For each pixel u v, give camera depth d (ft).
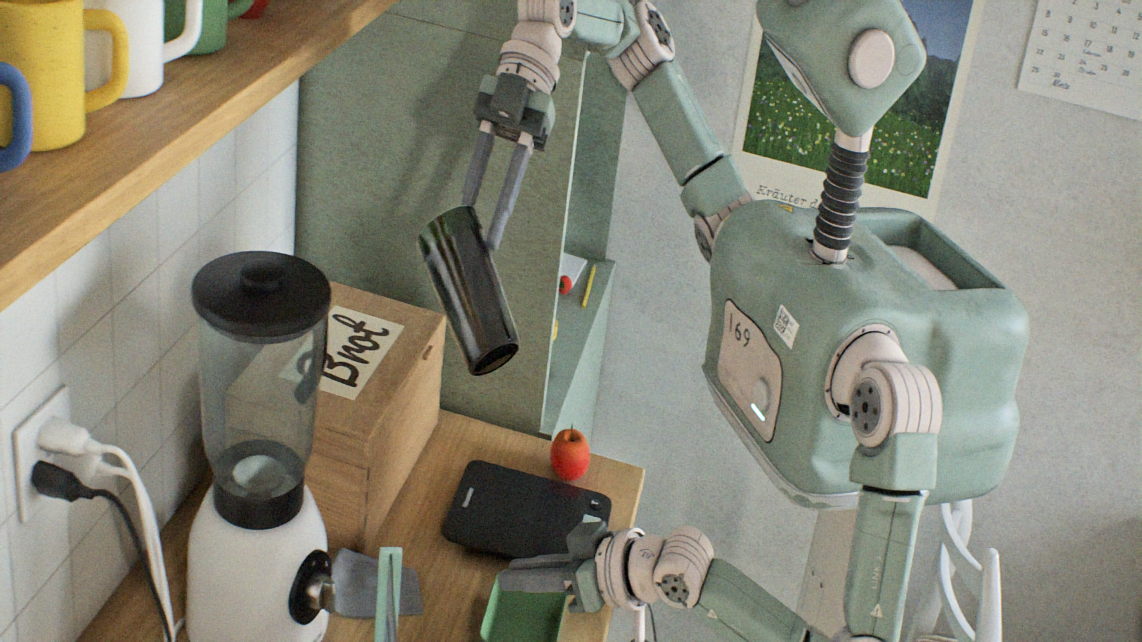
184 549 4.825
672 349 7.821
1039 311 7.180
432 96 5.442
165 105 3.335
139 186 3.001
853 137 3.870
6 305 2.520
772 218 4.402
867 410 3.778
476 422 5.907
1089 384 7.266
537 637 4.726
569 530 5.225
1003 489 7.635
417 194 5.629
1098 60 6.601
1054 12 6.568
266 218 5.433
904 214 4.711
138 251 4.300
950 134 6.935
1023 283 7.144
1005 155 6.908
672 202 7.471
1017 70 6.729
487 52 5.311
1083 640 7.879
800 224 4.388
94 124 3.154
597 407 8.097
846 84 3.745
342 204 5.738
